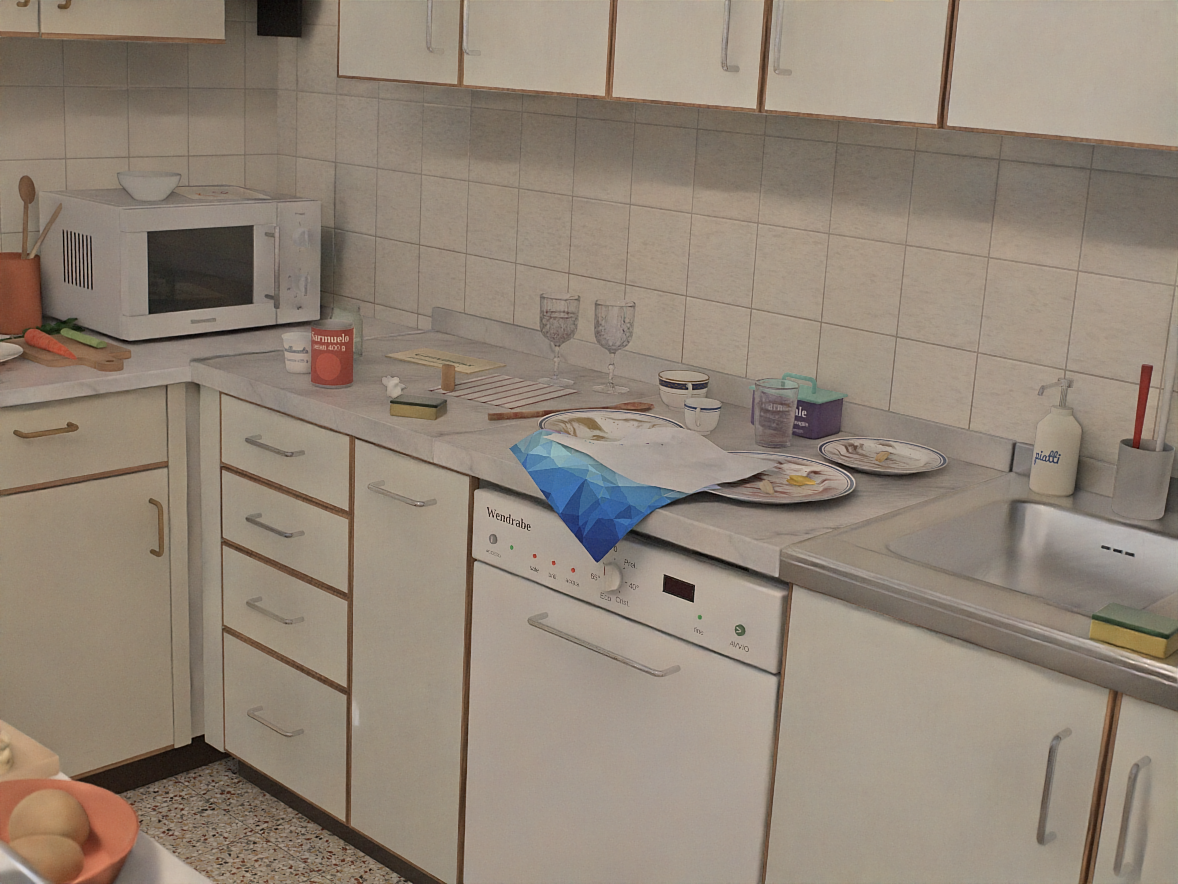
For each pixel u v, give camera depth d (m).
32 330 2.853
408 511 2.483
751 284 2.684
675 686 2.130
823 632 1.935
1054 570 2.204
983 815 1.808
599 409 2.452
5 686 2.712
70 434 2.703
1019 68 1.915
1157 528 2.103
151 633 2.915
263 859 2.815
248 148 3.535
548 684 2.312
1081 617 1.746
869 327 2.527
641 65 2.343
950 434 2.416
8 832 1.224
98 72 3.225
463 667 2.443
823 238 2.564
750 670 2.032
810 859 2.004
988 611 1.744
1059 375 2.304
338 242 3.481
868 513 2.106
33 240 3.200
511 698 2.377
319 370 2.667
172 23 2.960
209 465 2.882
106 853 1.203
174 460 2.872
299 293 3.231
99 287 3.010
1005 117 1.938
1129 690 1.632
